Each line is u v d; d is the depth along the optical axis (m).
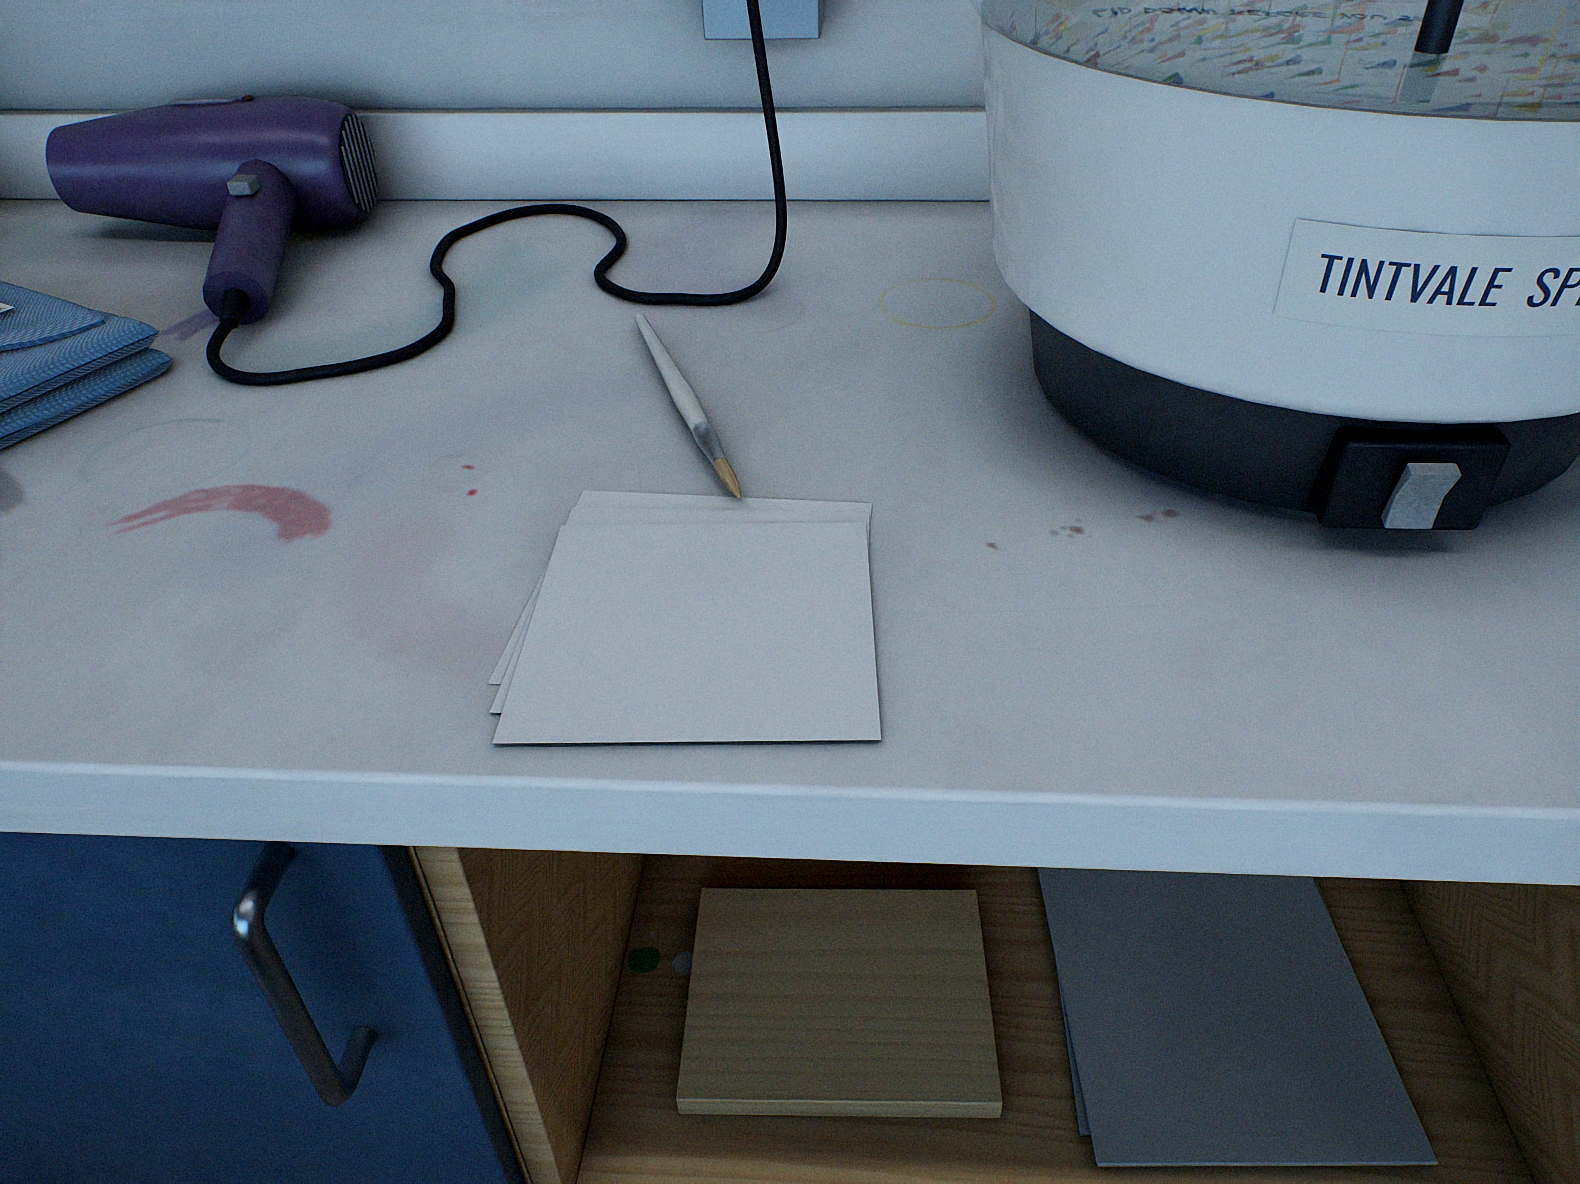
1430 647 0.398
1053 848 0.359
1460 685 0.382
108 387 0.562
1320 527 0.459
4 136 0.797
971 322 0.625
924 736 0.367
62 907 0.463
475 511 0.480
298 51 0.767
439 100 0.781
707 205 0.791
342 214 0.734
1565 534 0.452
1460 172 0.336
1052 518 0.468
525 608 0.424
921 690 0.385
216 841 0.431
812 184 0.786
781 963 0.759
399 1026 0.504
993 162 0.480
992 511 0.473
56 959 0.487
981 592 0.428
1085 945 0.777
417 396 0.565
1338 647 0.399
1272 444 0.438
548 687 0.385
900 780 0.352
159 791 0.367
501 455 0.517
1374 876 0.359
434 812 0.365
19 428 0.529
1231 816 0.345
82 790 0.369
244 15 0.755
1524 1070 0.667
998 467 0.501
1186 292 0.400
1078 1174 0.662
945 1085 0.688
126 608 0.429
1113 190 0.400
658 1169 0.668
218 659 0.404
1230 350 0.404
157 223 0.747
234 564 0.451
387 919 0.455
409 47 0.761
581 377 0.579
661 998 0.759
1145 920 0.793
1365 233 0.356
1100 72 0.380
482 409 0.553
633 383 0.573
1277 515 0.467
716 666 0.393
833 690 0.382
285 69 0.774
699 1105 0.687
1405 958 0.774
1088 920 0.794
